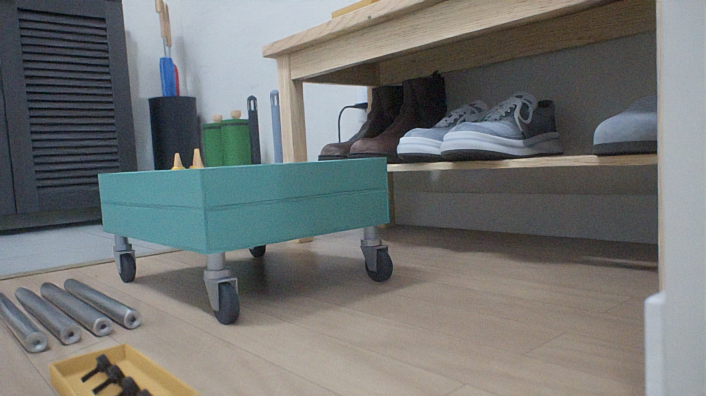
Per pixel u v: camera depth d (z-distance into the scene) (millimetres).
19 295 783
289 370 480
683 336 317
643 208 972
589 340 511
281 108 1215
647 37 950
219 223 619
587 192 1060
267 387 447
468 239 1137
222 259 635
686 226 310
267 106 1918
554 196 1101
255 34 1931
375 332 570
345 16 991
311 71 1130
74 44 1821
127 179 791
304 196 697
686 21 300
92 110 1869
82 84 1839
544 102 1023
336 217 734
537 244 1031
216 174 615
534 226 1143
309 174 702
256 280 859
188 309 707
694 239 307
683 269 313
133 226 791
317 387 441
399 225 1430
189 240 642
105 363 474
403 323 595
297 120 1205
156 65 2311
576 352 483
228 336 586
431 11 871
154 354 543
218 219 618
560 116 1087
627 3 903
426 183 1379
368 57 994
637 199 978
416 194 1393
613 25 923
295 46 1124
